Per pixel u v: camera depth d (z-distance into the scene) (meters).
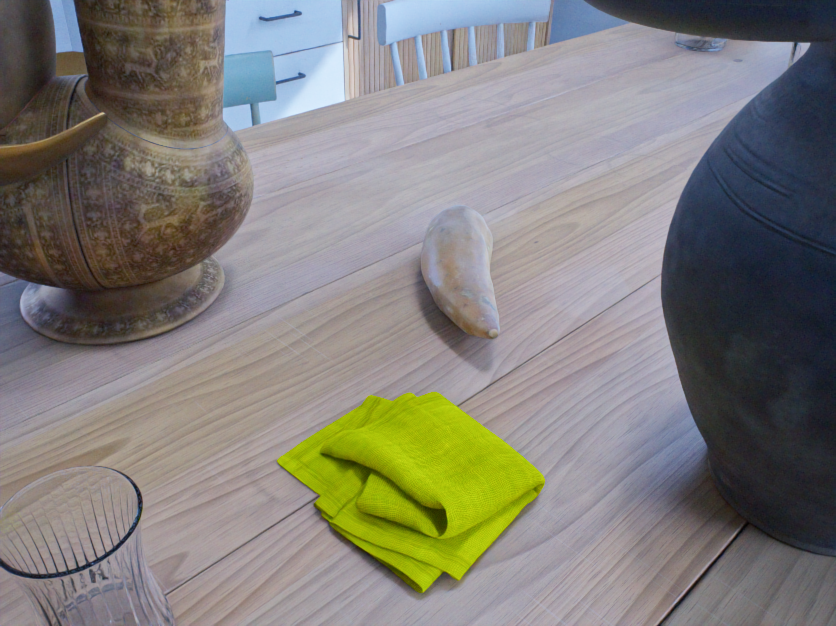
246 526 0.421
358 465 0.447
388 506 0.408
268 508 0.432
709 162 0.367
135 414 0.497
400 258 0.673
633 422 0.497
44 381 0.524
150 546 0.408
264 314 0.596
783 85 0.344
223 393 0.516
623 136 0.933
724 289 0.336
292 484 0.447
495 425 0.493
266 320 0.590
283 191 0.787
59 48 2.349
